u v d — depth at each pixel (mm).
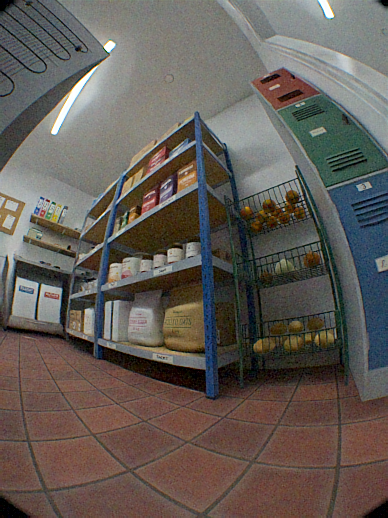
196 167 986
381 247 333
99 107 1577
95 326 1172
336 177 458
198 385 669
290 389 489
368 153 384
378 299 311
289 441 209
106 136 2008
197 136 1030
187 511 70
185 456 207
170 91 1539
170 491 110
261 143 1290
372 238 356
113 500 70
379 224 346
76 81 460
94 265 2001
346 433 161
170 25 788
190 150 1106
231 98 1634
